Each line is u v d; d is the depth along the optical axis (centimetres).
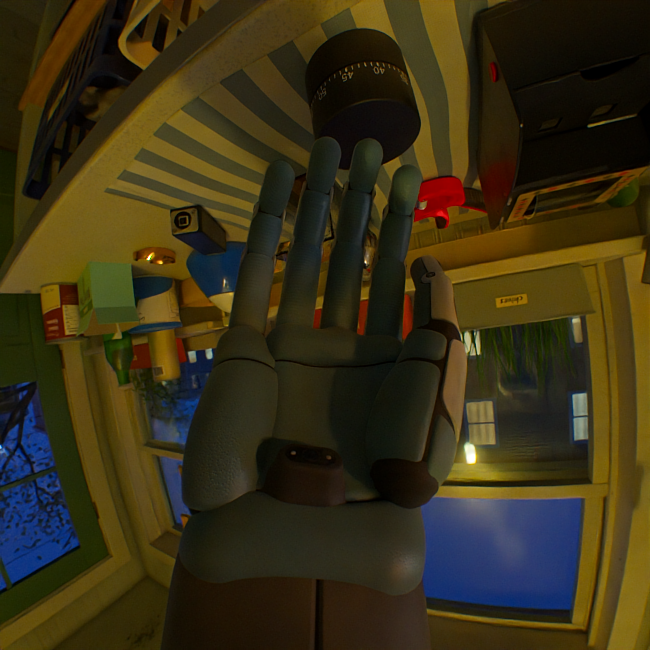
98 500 106.1
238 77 13.6
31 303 96.3
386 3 10.3
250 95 15.1
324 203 11.5
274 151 21.5
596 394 45.2
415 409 6.6
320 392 8.4
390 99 11.7
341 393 8.4
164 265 46.2
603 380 44.5
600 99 10.4
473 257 47.5
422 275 11.9
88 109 45.3
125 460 108.9
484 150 20.3
